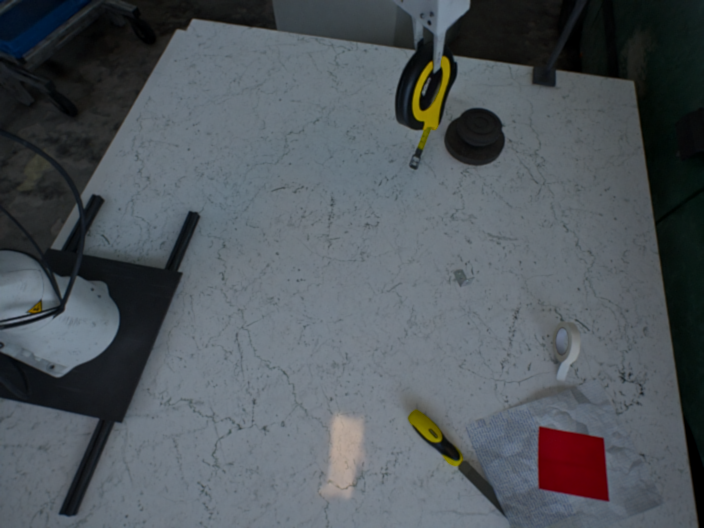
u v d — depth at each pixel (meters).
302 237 0.915
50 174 1.841
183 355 0.798
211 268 0.879
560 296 0.865
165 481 0.705
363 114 1.076
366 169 0.999
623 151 1.037
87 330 0.727
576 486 0.712
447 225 0.935
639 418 0.763
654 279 0.885
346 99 1.098
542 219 0.946
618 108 1.101
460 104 1.097
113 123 1.978
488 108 1.093
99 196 0.928
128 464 0.715
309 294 0.857
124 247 0.897
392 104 1.093
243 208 0.945
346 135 1.044
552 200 0.969
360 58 1.167
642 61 1.282
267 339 0.814
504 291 0.867
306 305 0.846
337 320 0.834
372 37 1.693
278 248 0.902
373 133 1.048
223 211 0.940
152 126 1.046
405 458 0.727
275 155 1.012
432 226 0.933
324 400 0.767
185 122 1.053
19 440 0.729
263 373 0.786
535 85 1.133
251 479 0.709
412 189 0.976
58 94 1.881
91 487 0.699
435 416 0.758
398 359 0.802
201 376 0.782
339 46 1.187
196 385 0.774
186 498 0.695
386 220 0.938
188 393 0.768
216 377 0.781
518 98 1.110
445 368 0.796
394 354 0.806
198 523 0.680
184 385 0.774
